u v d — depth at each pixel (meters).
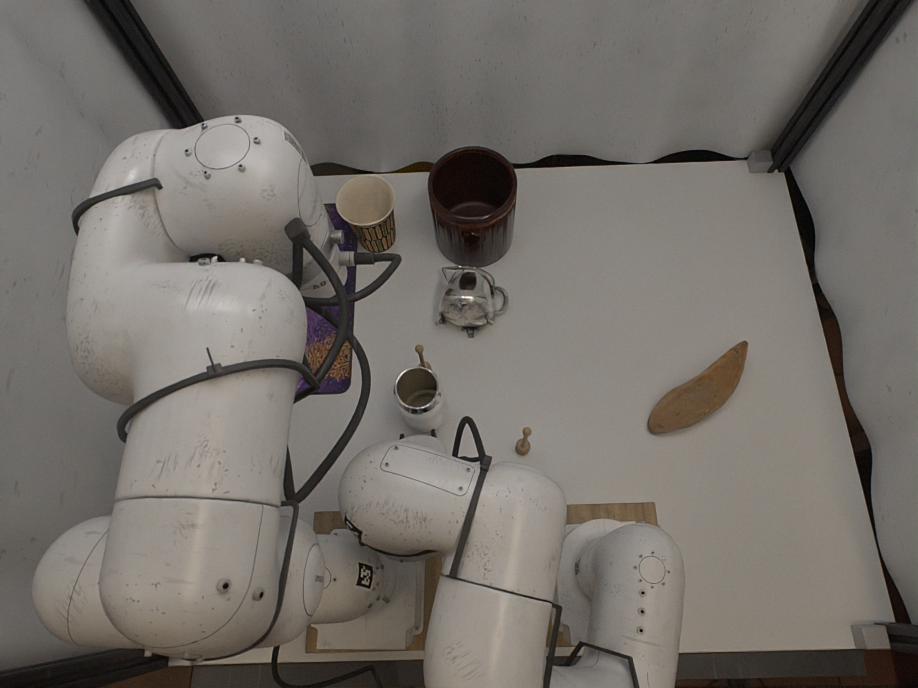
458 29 0.788
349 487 0.417
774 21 0.800
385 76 0.855
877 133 0.819
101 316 0.305
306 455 0.873
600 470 0.855
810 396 0.884
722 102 0.938
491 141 1.004
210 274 0.317
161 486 0.275
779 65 0.854
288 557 0.328
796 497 0.835
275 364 0.309
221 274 0.318
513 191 0.854
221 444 0.287
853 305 0.883
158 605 0.259
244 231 0.351
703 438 0.867
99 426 0.723
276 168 0.341
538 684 0.385
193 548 0.268
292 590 0.348
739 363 0.864
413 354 0.923
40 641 0.589
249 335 0.308
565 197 1.015
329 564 0.536
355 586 0.536
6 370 0.583
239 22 0.774
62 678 0.581
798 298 0.939
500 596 0.381
